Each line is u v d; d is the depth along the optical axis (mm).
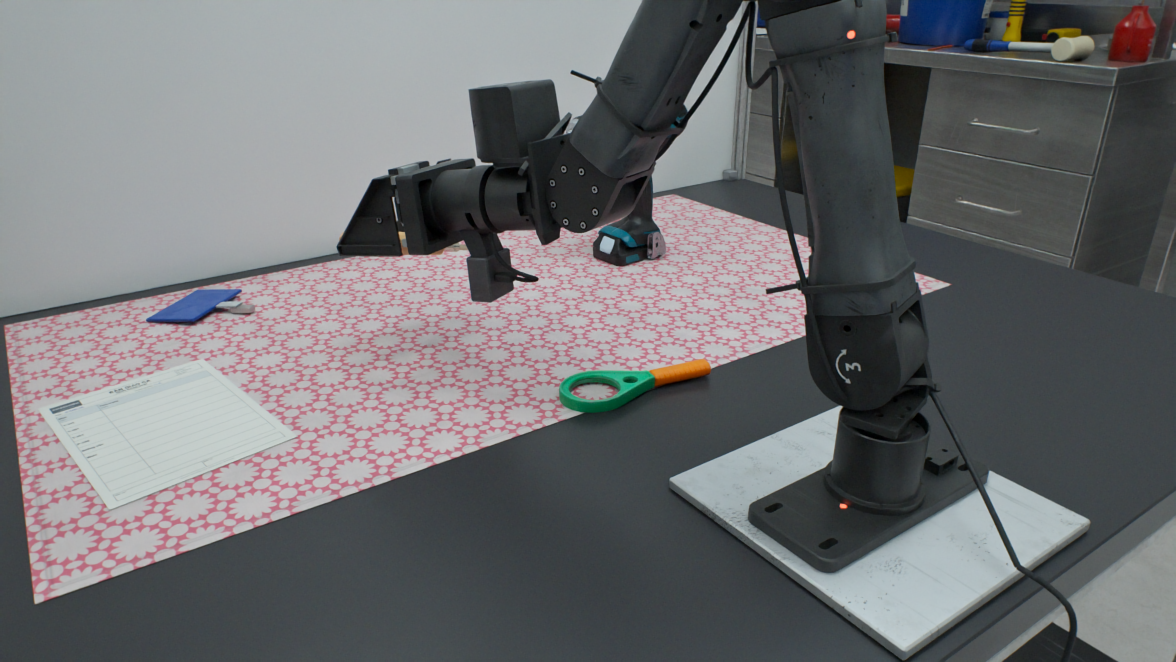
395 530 587
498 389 778
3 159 895
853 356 544
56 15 879
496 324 918
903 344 536
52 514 605
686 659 478
